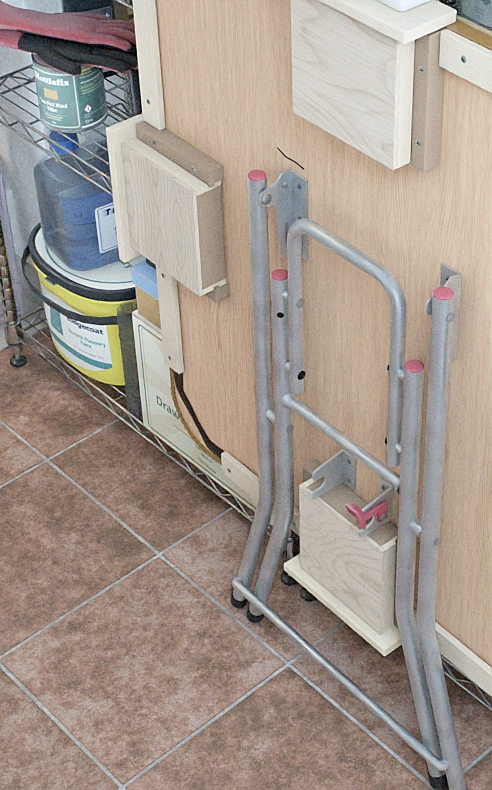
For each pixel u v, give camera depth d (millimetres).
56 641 2492
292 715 2375
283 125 1959
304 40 1763
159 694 2408
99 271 2728
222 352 2330
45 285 2791
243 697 2405
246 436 2383
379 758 2313
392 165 1734
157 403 2666
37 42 2500
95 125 2566
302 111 1823
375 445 2107
